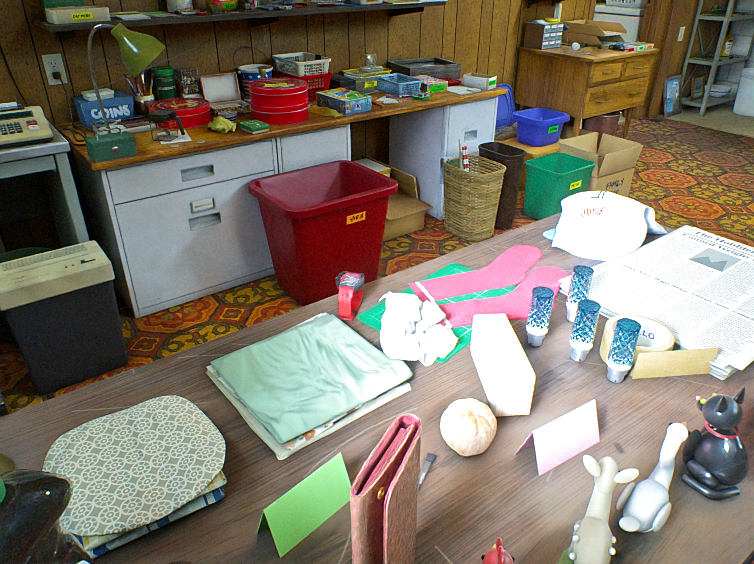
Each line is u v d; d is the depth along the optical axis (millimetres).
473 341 871
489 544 605
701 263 1093
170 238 2262
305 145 2459
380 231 2401
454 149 2998
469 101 2927
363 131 3349
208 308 2375
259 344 881
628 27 4926
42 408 782
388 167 3118
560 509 643
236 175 2324
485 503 650
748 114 5135
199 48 2624
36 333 1807
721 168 3904
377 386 787
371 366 834
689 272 1063
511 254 1174
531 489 667
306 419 731
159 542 606
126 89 2510
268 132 2290
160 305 2350
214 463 654
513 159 2829
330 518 632
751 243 2907
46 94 2341
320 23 2926
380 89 2955
